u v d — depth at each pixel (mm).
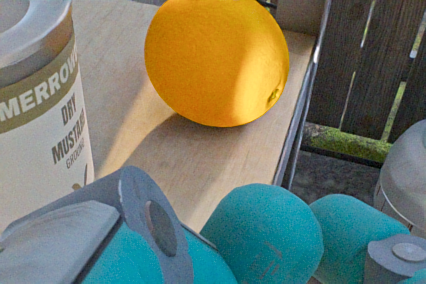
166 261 62
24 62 174
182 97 276
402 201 1220
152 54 280
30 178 204
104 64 357
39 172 205
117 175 61
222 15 265
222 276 80
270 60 269
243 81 265
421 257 100
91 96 330
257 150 300
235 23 264
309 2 383
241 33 263
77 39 379
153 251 58
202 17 265
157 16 284
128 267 51
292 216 86
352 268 106
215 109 275
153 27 282
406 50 1438
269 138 307
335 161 1637
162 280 57
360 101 1591
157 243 61
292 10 392
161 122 314
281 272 85
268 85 273
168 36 271
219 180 281
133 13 410
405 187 1203
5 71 171
